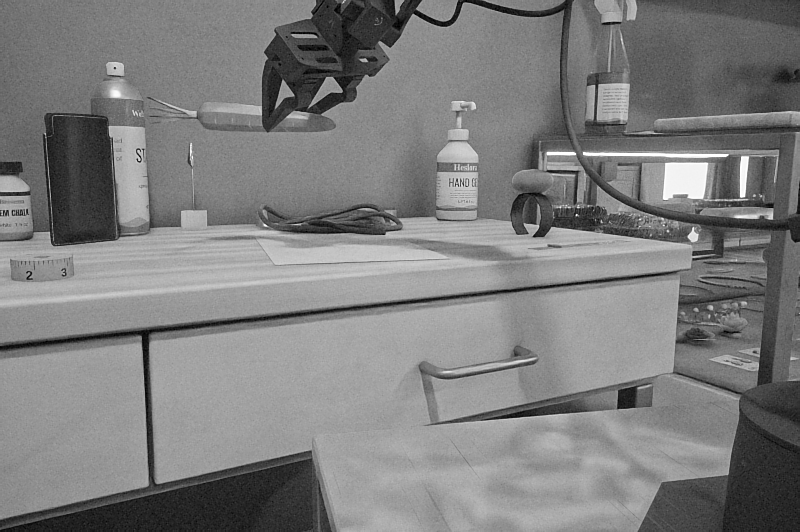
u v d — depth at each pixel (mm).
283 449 563
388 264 616
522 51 1193
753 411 321
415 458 455
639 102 1352
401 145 1100
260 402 547
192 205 949
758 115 954
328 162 1041
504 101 1189
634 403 807
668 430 507
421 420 629
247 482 1049
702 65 1427
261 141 985
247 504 1054
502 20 1163
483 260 645
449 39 1117
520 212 882
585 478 429
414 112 1103
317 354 567
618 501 400
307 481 1100
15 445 464
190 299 503
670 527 356
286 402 559
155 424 509
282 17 975
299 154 1016
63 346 470
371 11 589
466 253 692
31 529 906
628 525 374
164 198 930
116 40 874
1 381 454
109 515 953
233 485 1038
